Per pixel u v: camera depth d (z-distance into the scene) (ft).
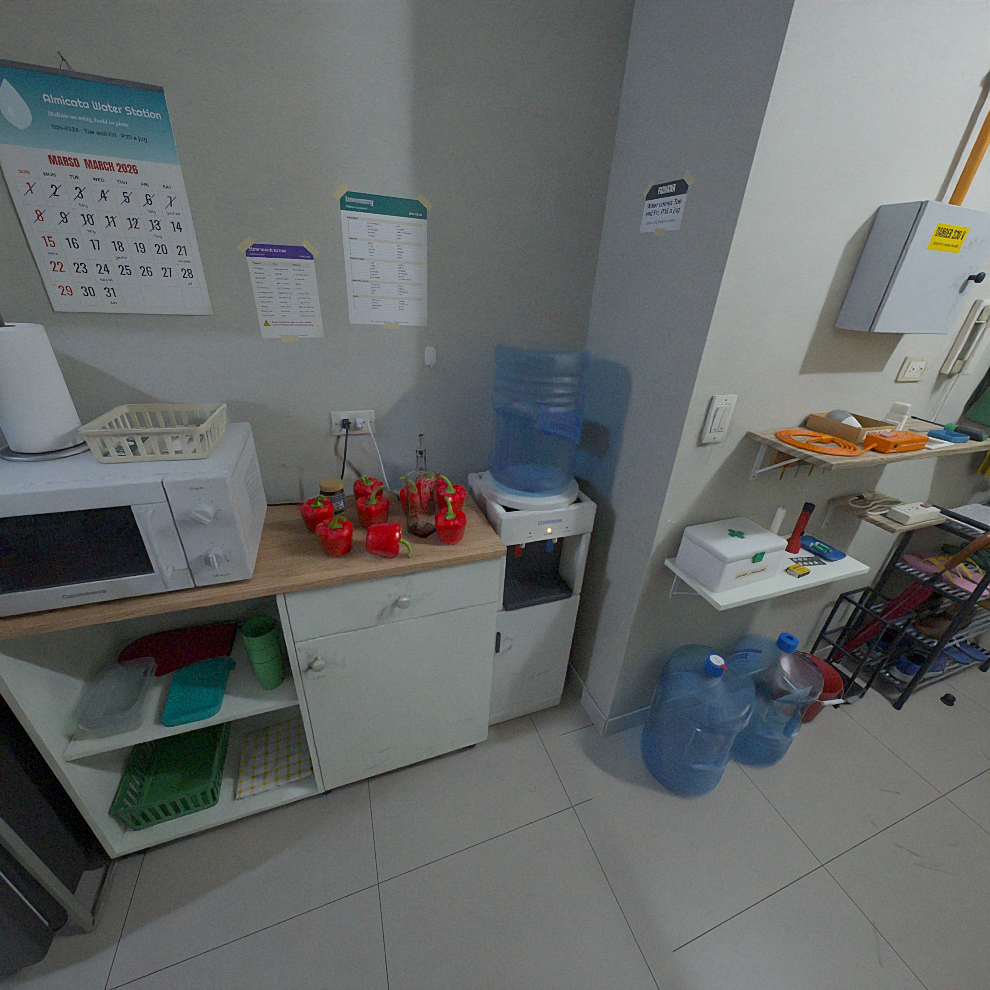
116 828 3.717
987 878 4.112
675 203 3.298
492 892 3.812
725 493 4.006
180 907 3.606
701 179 3.059
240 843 4.028
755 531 3.895
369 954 3.422
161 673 3.784
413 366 4.125
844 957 3.562
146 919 3.529
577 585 4.605
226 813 3.994
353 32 2.992
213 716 3.508
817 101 2.665
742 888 3.938
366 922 3.589
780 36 2.461
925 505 4.293
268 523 3.791
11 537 2.469
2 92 2.581
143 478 2.587
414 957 3.422
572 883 3.901
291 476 4.183
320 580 3.158
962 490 5.638
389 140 3.319
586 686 5.453
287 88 3.001
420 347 4.071
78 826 3.620
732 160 2.821
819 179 2.908
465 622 3.906
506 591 4.649
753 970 3.464
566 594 4.573
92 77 2.672
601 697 5.133
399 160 3.394
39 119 2.675
